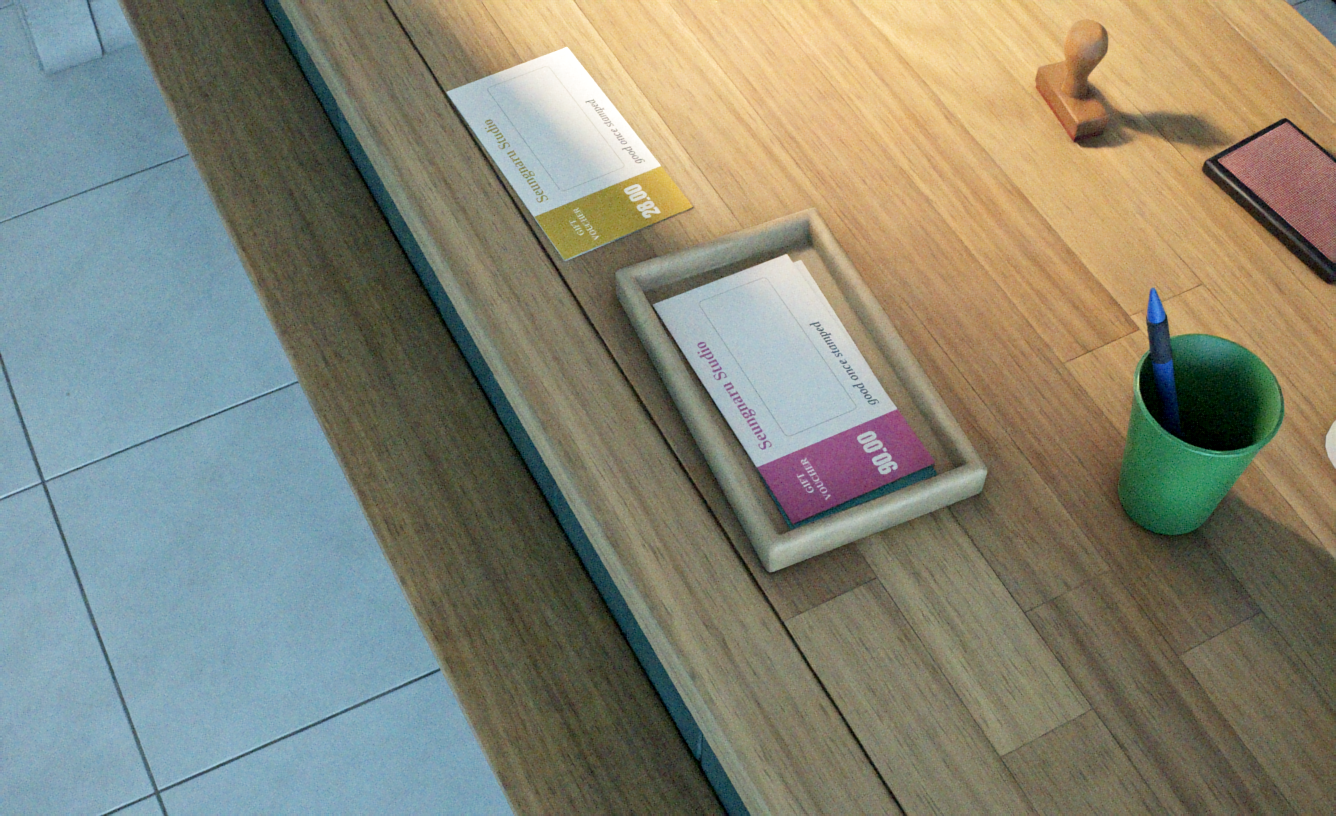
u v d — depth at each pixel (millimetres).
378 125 1035
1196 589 848
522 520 1103
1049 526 869
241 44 1369
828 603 842
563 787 994
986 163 1021
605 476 885
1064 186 1011
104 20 2376
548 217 989
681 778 998
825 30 1090
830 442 888
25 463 1997
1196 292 963
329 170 1286
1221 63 1079
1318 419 911
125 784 1759
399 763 1780
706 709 814
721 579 849
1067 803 780
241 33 1377
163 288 2159
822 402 904
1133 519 870
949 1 1109
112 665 1841
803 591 845
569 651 1047
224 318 2131
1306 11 2509
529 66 1065
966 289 962
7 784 1755
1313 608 841
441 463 1128
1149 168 1021
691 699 834
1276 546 863
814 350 924
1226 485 823
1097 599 844
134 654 1850
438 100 1048
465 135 1030
